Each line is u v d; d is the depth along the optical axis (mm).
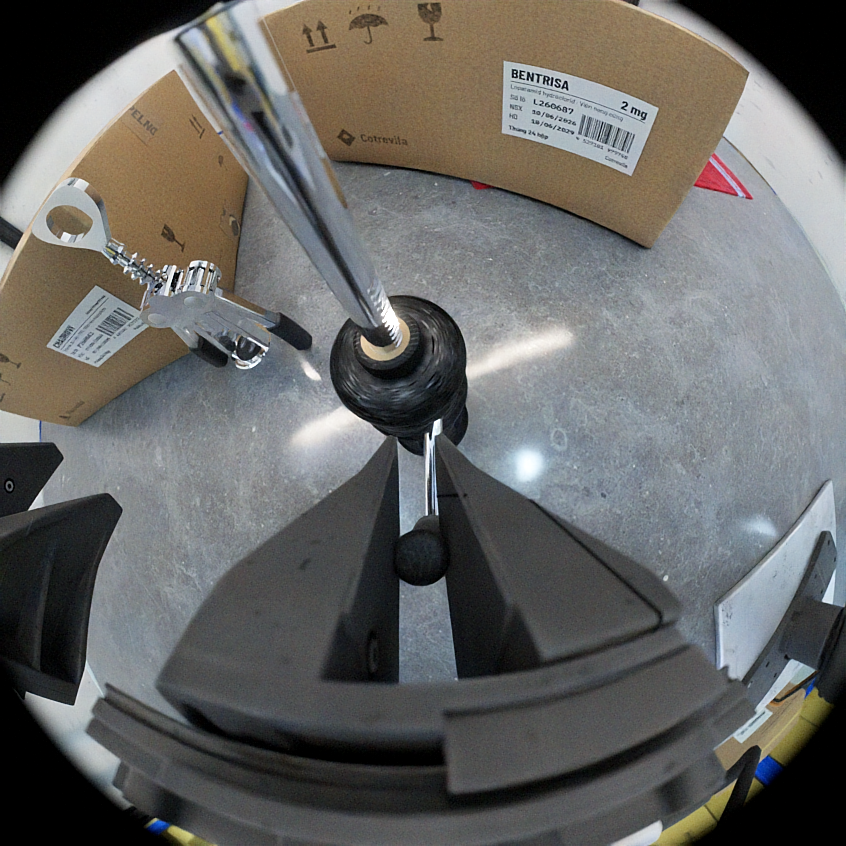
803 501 160
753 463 177
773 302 193
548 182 200
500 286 220
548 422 202
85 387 198
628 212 186
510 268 222
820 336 178
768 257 201
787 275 195
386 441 92
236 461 219
